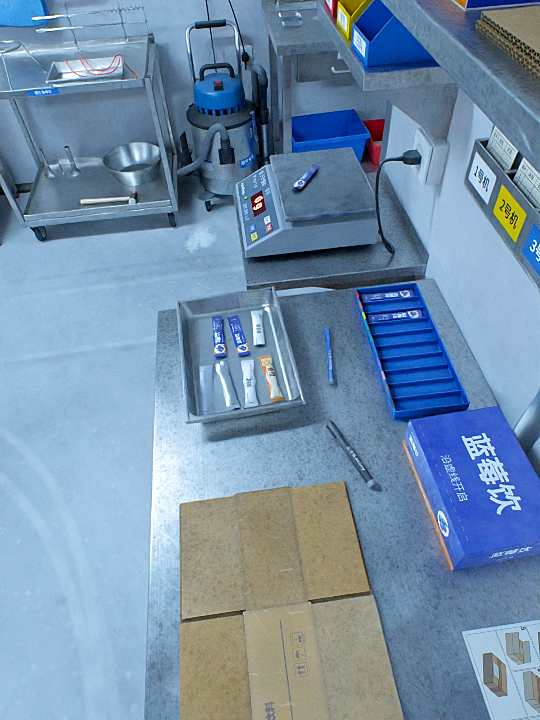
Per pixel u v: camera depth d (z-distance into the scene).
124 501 1.691
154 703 0.651
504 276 0.857
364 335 1.055
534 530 0.701
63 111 2.713
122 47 2.419
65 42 2.416
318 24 2.189
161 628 0.708
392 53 0.857
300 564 0.750
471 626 0.694
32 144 2.746
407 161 1.046
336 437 0.883
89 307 2.321
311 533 0.780
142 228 2.710
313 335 1.061
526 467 0.764
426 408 0.904
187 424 0.887
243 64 2.649
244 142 2.497
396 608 0.713
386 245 1.180
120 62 2.234
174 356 1.039
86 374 2.059
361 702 0.637
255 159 2.644
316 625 0.696
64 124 2.765
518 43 0.394
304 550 0.763
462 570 0.742
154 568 0.762
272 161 1.318
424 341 1.020
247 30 2.532
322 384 0.976
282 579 0.737
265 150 2.685
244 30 2.530
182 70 2.634
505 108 0.377
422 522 0.791
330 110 2.893
